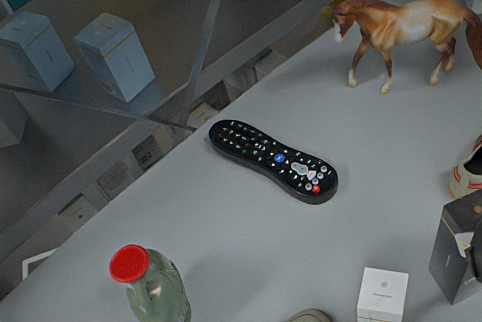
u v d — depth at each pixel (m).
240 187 0.602
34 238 0.979
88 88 0.607
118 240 0.572
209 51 0.629
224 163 0.619
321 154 0.622
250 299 0.536
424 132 0.637
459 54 0.704
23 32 0.536
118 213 0.589
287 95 0.670
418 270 0.549
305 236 0.570
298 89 0.675
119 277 0.414
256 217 0.582
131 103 0.590
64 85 0.612
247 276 0.549
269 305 0.533
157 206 0.593
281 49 1.212
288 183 0.576
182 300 0.476
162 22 0.662
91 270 0.555
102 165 0.575
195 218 0.584
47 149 0.562
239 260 0.558
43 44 0.562
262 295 0.538
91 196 1.022
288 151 0.596
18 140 0.563
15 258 0.959
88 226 0.582
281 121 0.649
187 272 0.552
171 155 0.628
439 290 0.538
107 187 0.904
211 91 1.064
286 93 0.672
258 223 0.579
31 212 0.529
